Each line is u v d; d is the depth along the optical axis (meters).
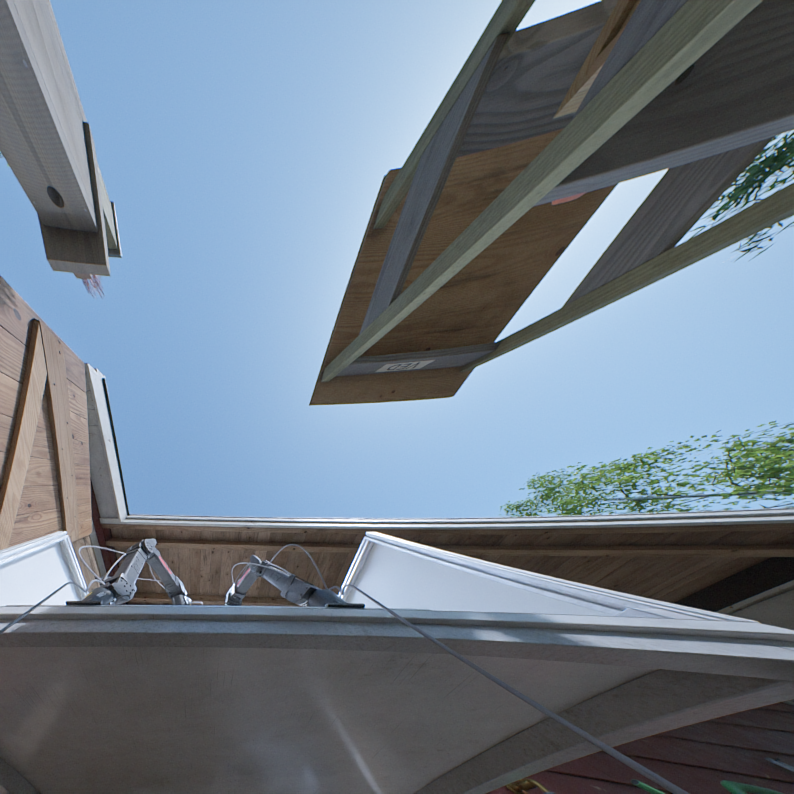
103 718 0.482
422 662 0.360
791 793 1.219
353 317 0.862
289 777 0.642
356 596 0.895
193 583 2.041
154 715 0.474
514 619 0.312
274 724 0.485
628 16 0.467
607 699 0.374
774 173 8.050
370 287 0.823
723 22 0.333
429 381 0.986
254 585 2.014
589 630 0.310
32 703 0.449
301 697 0.425
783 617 1.679
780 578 1.676
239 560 1.883
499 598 0.495
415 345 0.915
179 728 0.504
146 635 0.293
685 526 1.492
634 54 0.371
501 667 0.358
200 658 0.369
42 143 0.458
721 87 0.410
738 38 0.398
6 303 0.649
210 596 2.077
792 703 1.628
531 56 0.569
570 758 0.422
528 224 0.780
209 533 1.765
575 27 0.559
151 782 0.687
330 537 1.727
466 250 0.491
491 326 0.898
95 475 1.468
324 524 1.591
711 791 1.174
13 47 0.391
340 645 0.296
